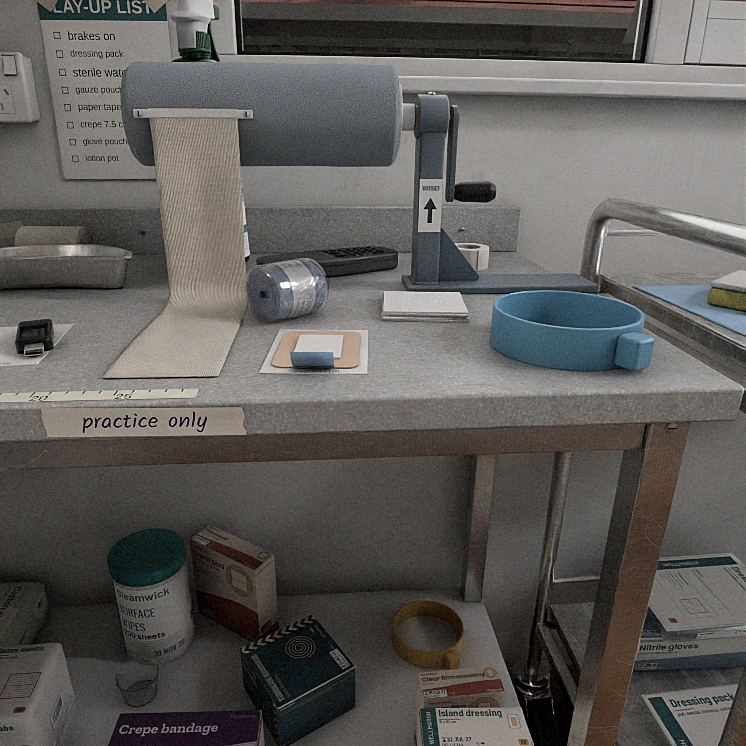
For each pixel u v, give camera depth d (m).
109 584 1.004
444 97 0.556
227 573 0.898
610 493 1.017
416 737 0.755
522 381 0.393
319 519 0.989
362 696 0.834
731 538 1.075
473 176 0.809
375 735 0.779
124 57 0.723
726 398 0.389
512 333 0.428
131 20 0.709
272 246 0.804
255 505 0.970
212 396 0.367
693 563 0.954
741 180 0.840
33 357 0.426
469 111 0.779
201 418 0.364
